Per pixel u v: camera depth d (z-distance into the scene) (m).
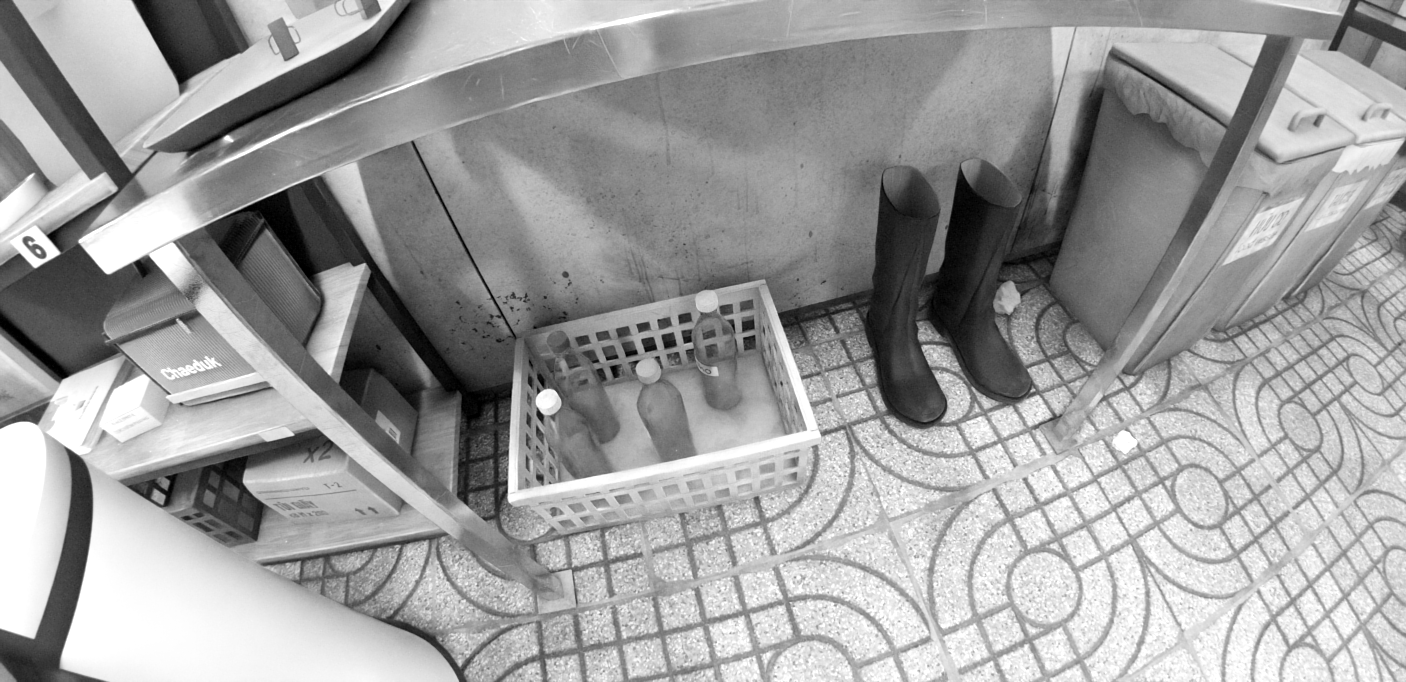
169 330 0.456
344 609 0.571
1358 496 0.670
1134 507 0.782
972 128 0.890
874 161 0.899
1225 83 0.625
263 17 0.472
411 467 0.474
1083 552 0.751
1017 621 0.701
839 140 0.851
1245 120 0.400
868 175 0.918
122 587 0.240
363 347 0.900
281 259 0.584
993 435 0.920
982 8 0.246
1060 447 0.879
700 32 0.229
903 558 0.798
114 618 0.222
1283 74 0.346
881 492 0.878
